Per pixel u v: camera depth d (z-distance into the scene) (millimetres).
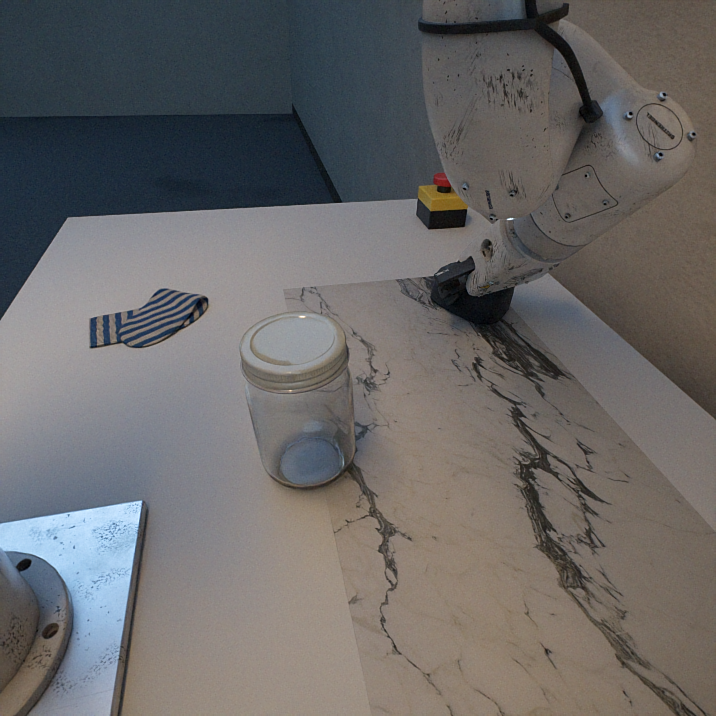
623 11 611
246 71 4803
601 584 334
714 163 512
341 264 716
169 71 4673
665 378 521
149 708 271
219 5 4451
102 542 340
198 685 281
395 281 675
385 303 627
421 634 305
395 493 390
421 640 302
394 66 1548
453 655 295
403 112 1508
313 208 896
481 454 425
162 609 314
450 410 469
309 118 3793
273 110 5060
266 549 350
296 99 4604
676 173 320
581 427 456
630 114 314
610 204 348
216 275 678
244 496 386
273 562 342
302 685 282
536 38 238
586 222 375
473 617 314
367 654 295
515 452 428
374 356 535
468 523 369
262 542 354
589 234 391
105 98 4696
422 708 273
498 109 263
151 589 324
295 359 315
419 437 439
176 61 4637
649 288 616
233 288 650
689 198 546
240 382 496
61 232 779
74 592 311
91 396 473
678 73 543
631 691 283
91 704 263
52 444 423
